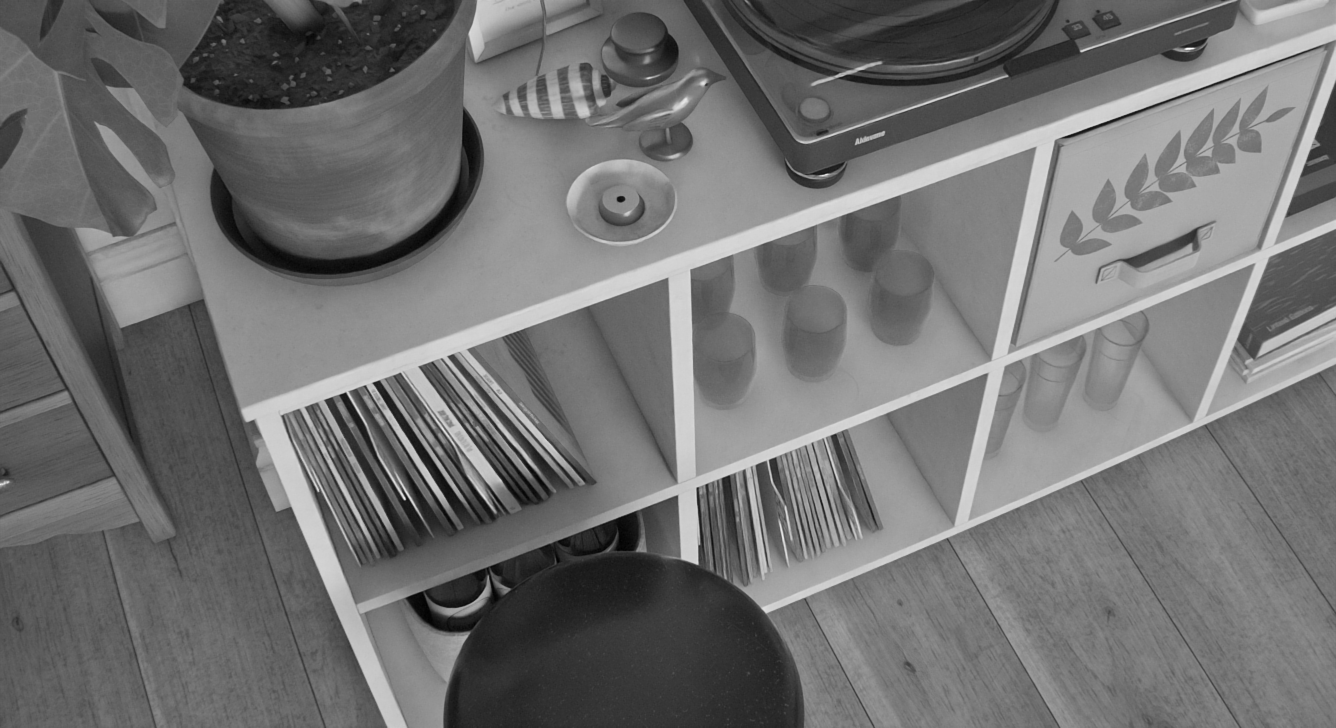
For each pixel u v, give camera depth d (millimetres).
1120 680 1928
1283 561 2019
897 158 1419
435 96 1239
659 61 1474
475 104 1469
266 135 1170
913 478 2060
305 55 1241
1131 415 2109
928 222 1776
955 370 1732
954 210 1700
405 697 1889
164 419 2189
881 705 1920
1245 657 1939
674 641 1439
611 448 1682
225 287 1347
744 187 1402
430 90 1225
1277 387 2138
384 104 1178
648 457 1674
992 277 1665
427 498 1553
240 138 1195
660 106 1386
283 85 1214
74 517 1963
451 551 1611
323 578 1516
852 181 1404
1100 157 1538
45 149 1057
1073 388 2137
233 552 2062
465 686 1421
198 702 1932
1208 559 2025
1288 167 1716
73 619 2001
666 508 1757
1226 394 2124
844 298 1793
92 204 1117
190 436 2172
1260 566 2016
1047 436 2093
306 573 2043
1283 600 1985
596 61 1499
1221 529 2051
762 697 1408
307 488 1401
